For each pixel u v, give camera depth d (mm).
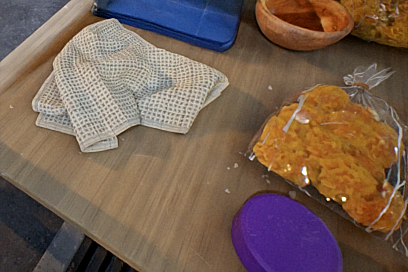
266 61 535
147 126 446
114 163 407
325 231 318
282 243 311
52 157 413
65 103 441
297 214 330
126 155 414
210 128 442
